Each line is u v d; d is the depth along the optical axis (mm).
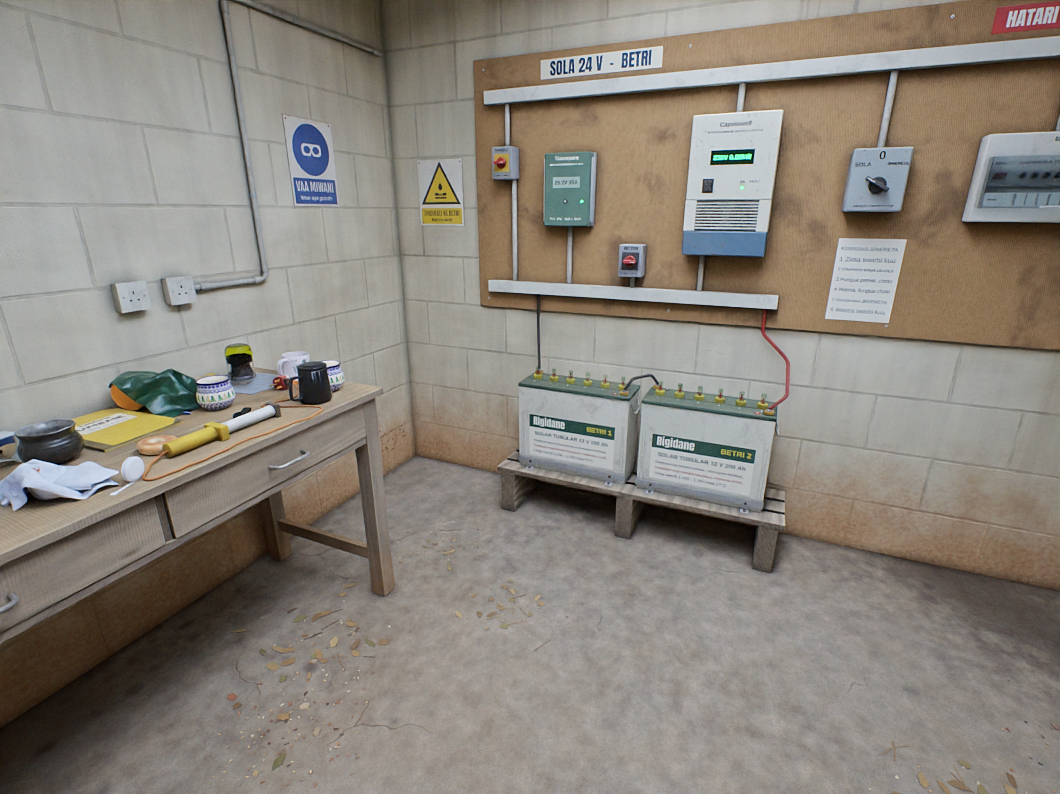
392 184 2654
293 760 1392
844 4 1767
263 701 1561
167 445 1258
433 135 2506
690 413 2124
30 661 1519
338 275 2407
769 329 2160
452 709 1538
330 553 2245
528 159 2338
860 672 1660
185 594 1932
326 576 2103
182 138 1711
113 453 1299
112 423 1457
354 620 1875
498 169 2327
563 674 1656
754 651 1742
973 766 1373
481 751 1417
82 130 1466
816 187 1937
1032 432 1903
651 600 1973
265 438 1389
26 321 1411
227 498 1324
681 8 1957
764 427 2023
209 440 1344
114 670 1665
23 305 1400
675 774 1358
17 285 1383
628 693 1590
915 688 1603
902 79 1750
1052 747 1421
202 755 1404
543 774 1359
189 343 1824
